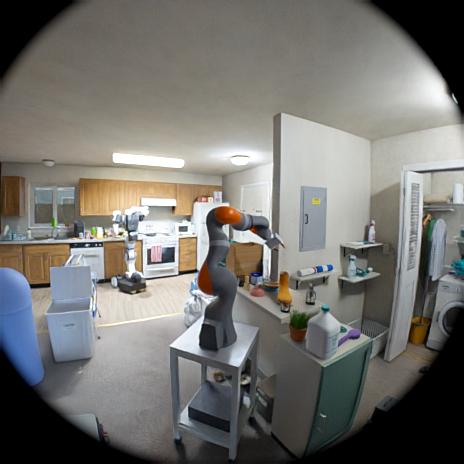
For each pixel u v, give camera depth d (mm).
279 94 1606
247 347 1258
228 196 5840
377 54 1045
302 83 1433
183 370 2073
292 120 1995
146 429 1381
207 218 1508
